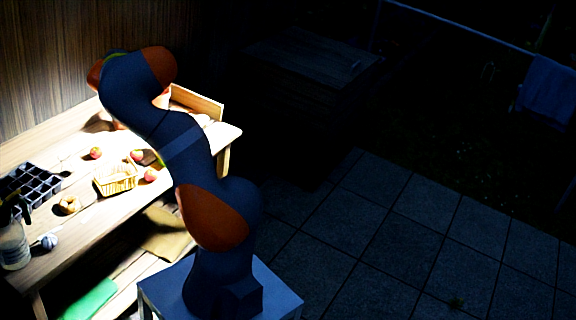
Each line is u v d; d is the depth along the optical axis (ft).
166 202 8.972
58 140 6.408
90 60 6.802
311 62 10.161
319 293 8.674
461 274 9.635
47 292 6.832
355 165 12.179
